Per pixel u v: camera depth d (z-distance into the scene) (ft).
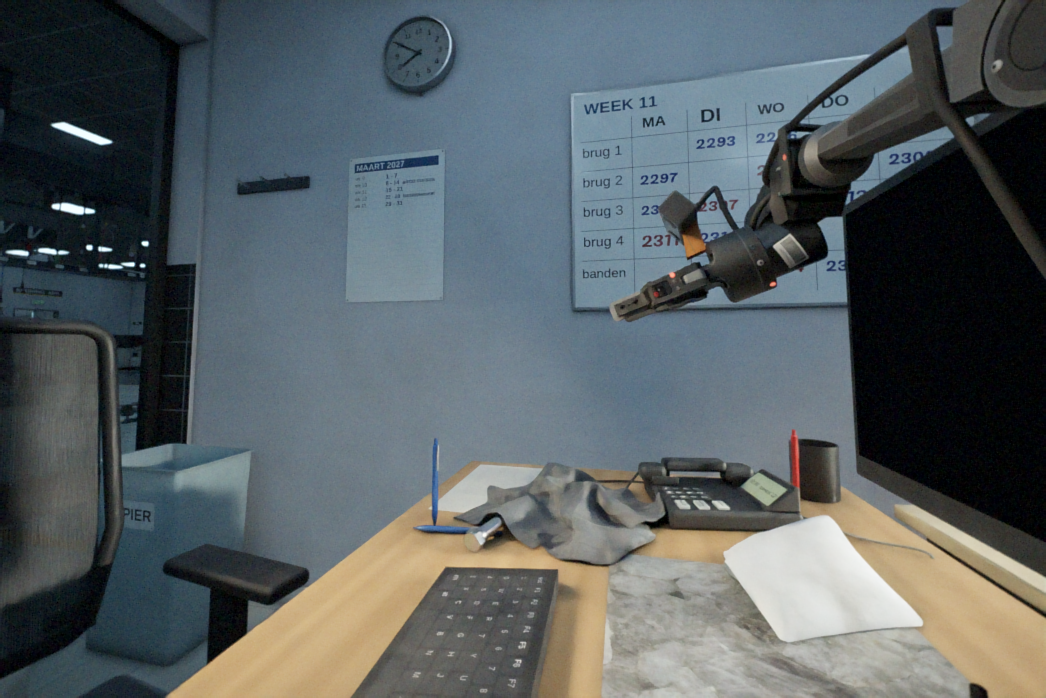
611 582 1.748
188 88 6.709
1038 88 0.581
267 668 1.296
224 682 1.242
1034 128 0.975
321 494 5.750
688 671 1.273
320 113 6.183
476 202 5.530
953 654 1.356
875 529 2.270
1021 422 1.020
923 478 1.359
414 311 5.624
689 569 1.849
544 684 1.235
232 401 6.185
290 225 6.167
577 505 2.285
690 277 1.460
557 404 5.110
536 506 2.373
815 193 1.385
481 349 5.376
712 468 2.693
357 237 5.886
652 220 4.960
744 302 4.674
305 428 5.877
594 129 5.192
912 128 0.967
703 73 4.989
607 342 5.026
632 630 1.455
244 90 6.533
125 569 4.779
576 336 5.114
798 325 4.580
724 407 4.690
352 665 1.308
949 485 1.250
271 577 2.140
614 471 3.300
